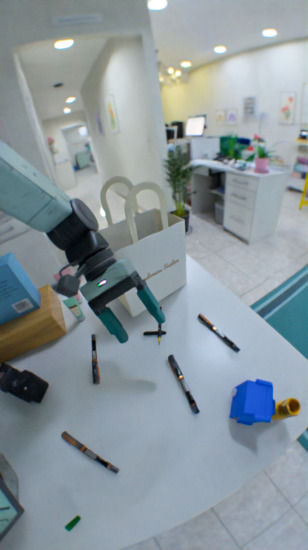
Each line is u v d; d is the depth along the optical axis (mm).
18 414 334
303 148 2733
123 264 297
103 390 379
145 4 829
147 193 2567
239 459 246
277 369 360
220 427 297
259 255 1829
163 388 372
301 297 1353
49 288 535
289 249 1844
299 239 1963
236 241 2064
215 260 1854
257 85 2729
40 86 2326
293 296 1375
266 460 234
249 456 247
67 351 463
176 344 449
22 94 987
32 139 1245
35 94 2615
